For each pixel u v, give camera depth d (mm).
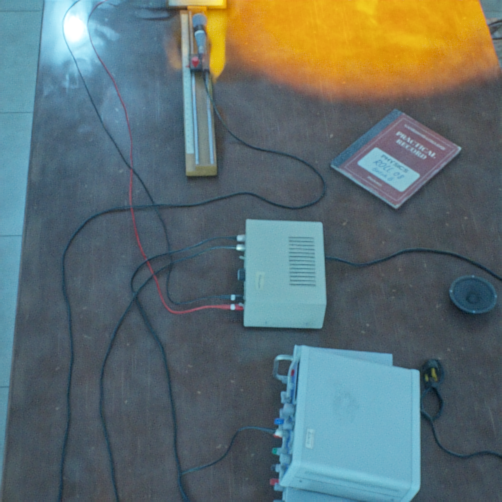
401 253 2553
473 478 2183
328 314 2429
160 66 2930
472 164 2752
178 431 2220
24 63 4242
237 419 2245
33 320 2379
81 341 2350
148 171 2681
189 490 2137
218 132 2780
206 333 2380
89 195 2621
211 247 2465
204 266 2499
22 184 3835
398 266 2527
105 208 2597
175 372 2311
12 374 2288
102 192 2629
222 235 2561
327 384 1994
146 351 2342
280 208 2624
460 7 3161
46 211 2581
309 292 2339
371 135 2781
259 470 2173
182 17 3030
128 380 2293
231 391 2288
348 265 2522
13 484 2125
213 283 2469
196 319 2402
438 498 2151
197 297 2441
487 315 2448
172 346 2353
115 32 3012
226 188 2657
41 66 2907
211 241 2548
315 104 2865
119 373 2303
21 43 4317
